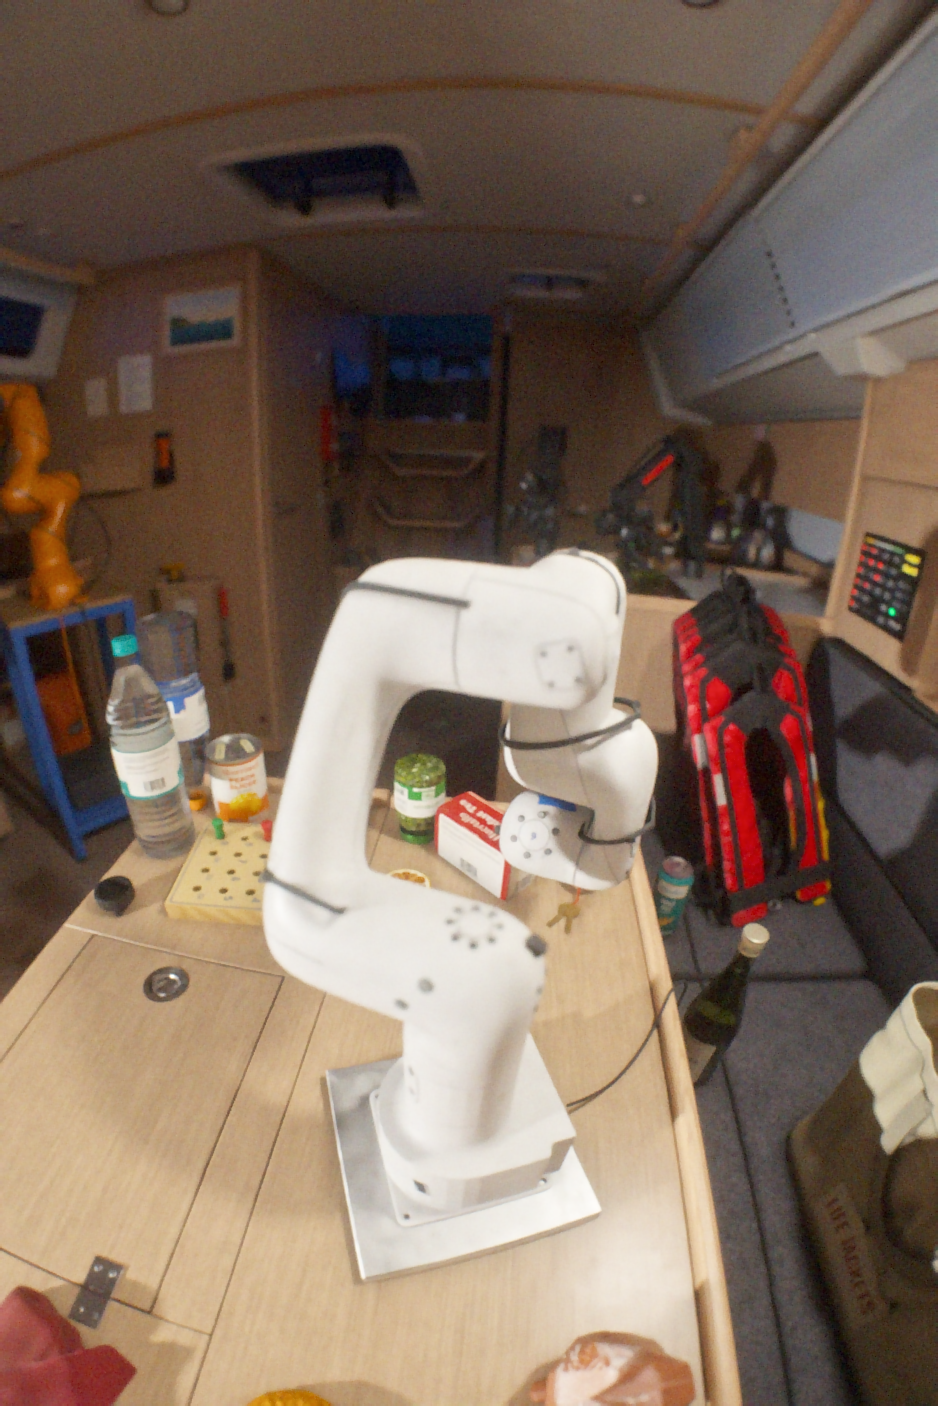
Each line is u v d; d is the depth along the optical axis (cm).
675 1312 30.0
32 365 168.2
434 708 291.4
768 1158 60.3
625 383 282.2
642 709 150.9
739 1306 44.0
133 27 49.8
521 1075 41.8
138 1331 26.8
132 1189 36.9
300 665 262.2
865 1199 44.0
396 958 29.4
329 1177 40.5
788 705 109.9
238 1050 51.2
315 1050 52.1
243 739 86.0
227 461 194.5
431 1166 34.8
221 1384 24.7
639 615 140.1
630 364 277.2
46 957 58.1
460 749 255.1
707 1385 24.7
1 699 192.9
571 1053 52.8
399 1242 34.8
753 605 116.6
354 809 35.0
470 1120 33.6
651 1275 32.9
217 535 207.3
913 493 98.9
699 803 107.0
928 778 86.3
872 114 55.3
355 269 192.9
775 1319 42.1
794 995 85.7
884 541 110.5
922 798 87.0
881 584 112.3
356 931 30.4
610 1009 57.7
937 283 65.3
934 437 88.1
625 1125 45.3
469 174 111.8
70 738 231.0
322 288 218.7
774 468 208.6
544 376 286.2
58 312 165.0
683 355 224.1
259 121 83.4
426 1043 31.4
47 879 164.5
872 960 92.1
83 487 193.2
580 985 60.8
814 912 103.4
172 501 202.9
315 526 262.2
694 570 171.1
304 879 32.0
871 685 108.5
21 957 134.9
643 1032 54.8
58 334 171.7
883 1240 37.9
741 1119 66.6
